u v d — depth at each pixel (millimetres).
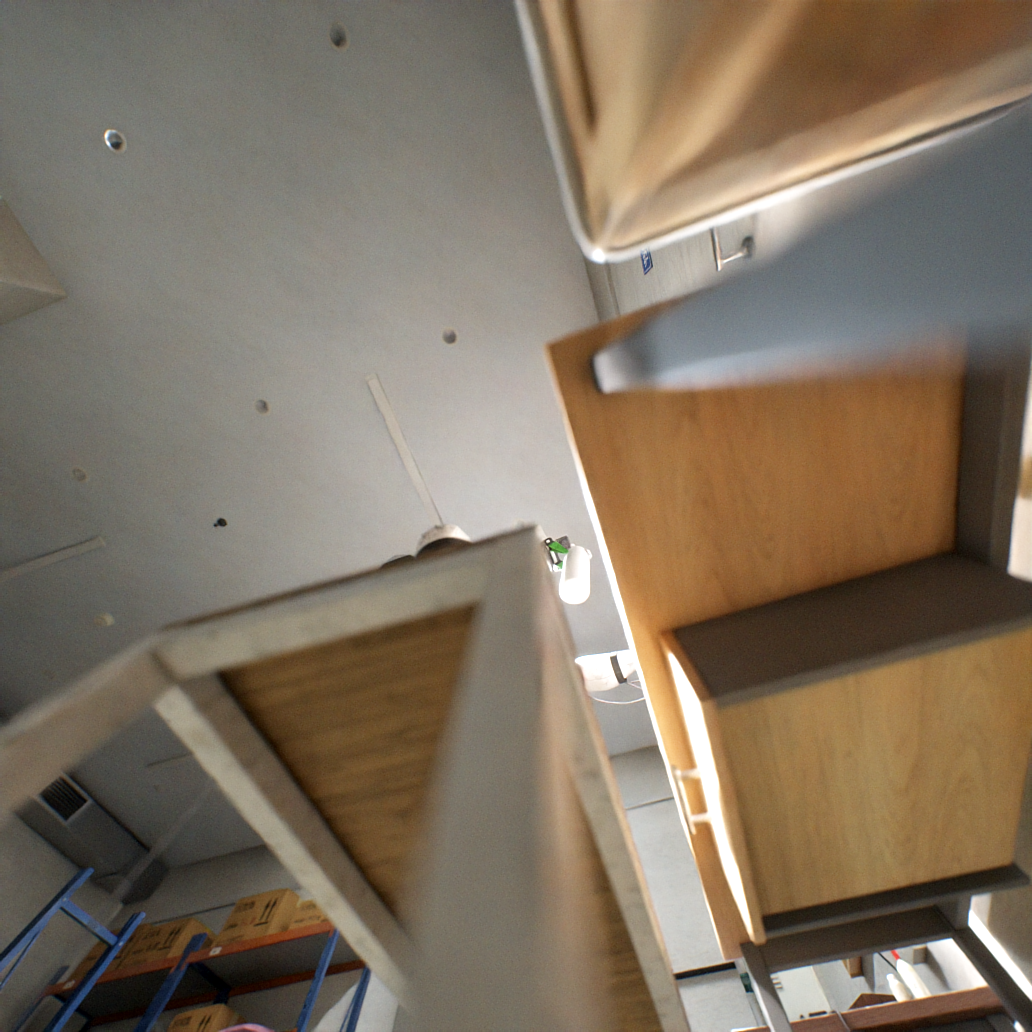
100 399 2303
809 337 93
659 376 202
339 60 1810
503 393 2335
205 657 318
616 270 1635
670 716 564
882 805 473
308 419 2365
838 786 460
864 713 421
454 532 676
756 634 454
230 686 373
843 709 418
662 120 185
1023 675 407
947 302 62
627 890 439
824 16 151
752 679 399
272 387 2298
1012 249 53
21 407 2309
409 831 451
